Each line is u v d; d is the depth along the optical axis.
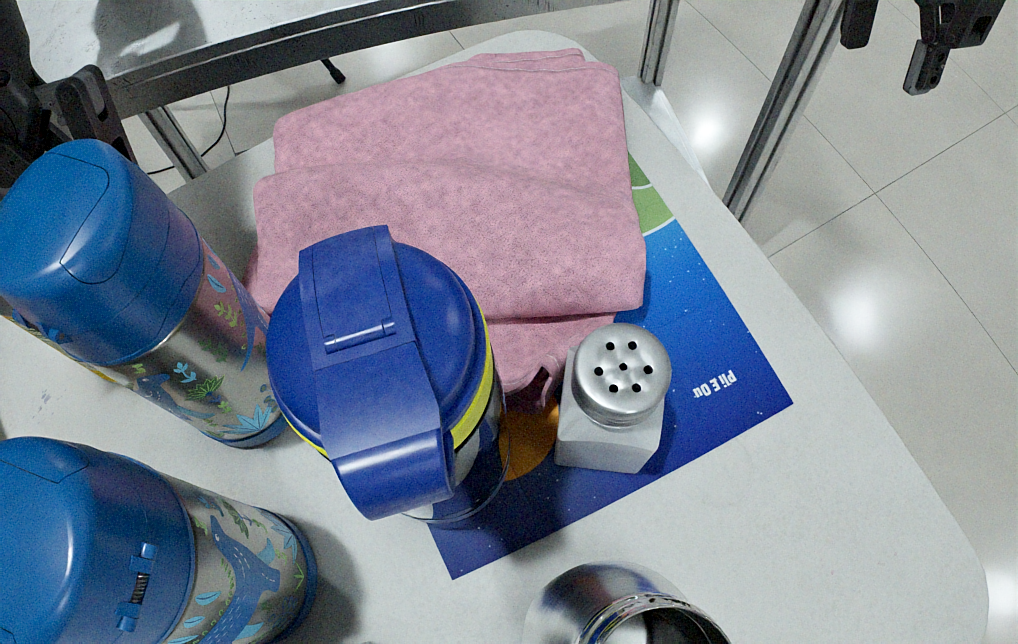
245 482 0.333
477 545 0.319
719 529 0.320
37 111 0.230
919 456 1.079
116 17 0.506
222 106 1.435
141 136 1.411
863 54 1.484
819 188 1.312
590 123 0.404
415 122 0.406
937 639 0.291
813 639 0.296
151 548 0.162
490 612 0.307
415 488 0.152
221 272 0.252
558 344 0.321
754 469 0.332
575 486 0.330
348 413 0.154
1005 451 1.075
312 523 0.324
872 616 0.298
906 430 1.100
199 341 0.239
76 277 0.176
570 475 0.332
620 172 0.391
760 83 1.433
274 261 0.366
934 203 1.299
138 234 0.191
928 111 1.410
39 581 0.134
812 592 0.305
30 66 0.227
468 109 0.409
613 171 0.390
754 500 0.325
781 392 0.347
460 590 0.311
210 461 0.337
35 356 0.364
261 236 0.366
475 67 0.427
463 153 0.398
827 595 0.304
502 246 0.341
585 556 0.317
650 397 0.248
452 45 1.488
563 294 0.335
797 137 1.368
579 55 0.441
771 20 1.526
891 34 1.520
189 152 1.081
